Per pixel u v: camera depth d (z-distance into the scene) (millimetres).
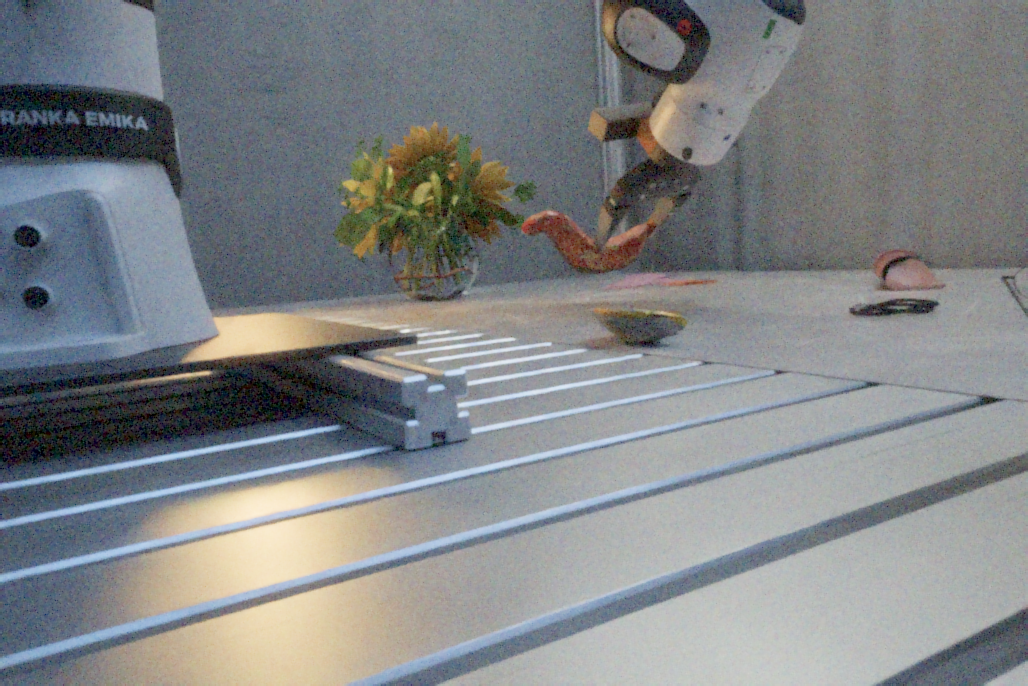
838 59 1355
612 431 339
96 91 430
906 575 185
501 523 237
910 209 1282
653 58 768
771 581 186
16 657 176
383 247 1308
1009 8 1122
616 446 315
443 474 292
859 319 666
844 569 190
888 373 424
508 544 219
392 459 318
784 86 1458
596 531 225
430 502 260
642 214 1826
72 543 245
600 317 610
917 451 282
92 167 431
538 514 243
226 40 1436
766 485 255
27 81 418
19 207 410
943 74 1210
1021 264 1150
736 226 1598
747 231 1564
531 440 333
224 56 1436
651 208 1802
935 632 159
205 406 468
